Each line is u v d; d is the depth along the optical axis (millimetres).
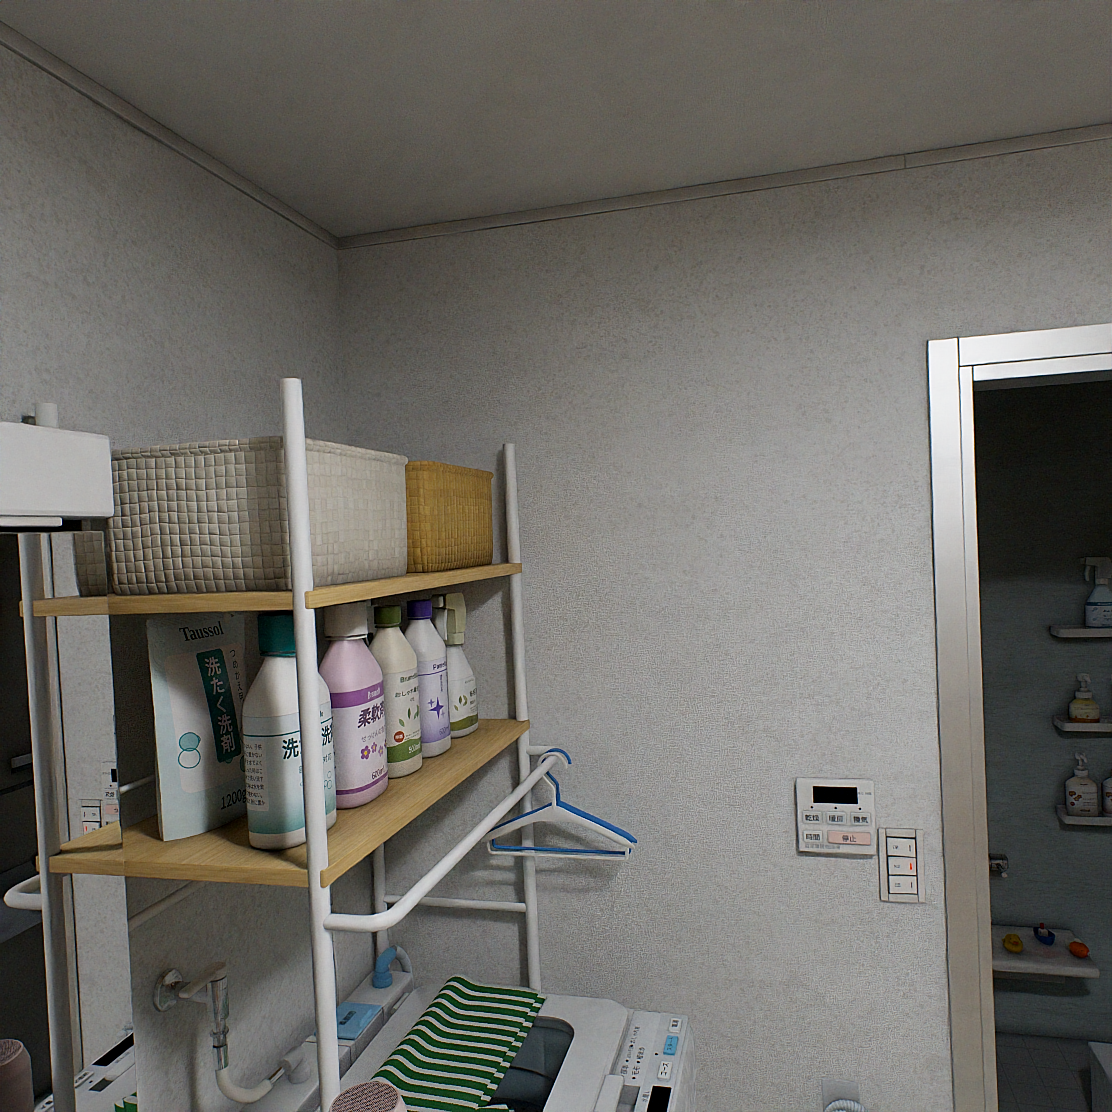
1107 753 2978
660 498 1565
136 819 1135
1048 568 2998
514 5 986
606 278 1572
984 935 1453
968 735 1442
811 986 1535
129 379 1151
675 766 1578
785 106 1252
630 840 1529
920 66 1161
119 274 1142
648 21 1029
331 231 1659
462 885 1693
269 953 1404
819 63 1140
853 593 1489
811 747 1517
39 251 1021
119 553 990
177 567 972
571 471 1603
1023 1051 2983
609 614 1597
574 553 1609
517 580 1595
